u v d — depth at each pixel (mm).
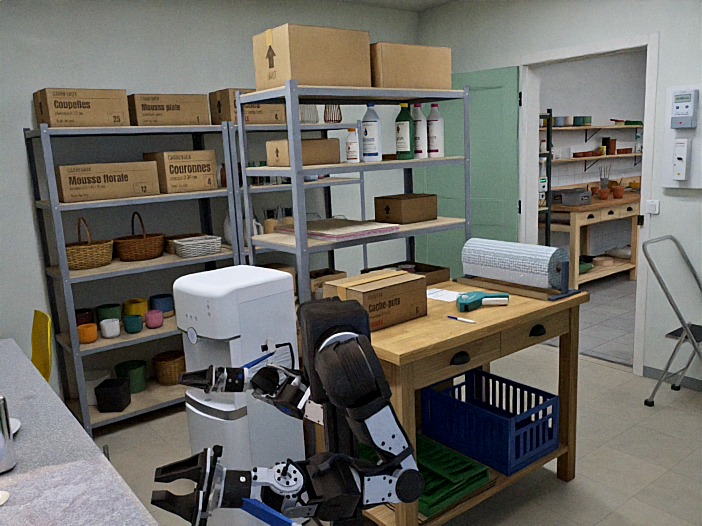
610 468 2856
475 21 4532
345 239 2516
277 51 2427
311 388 1111
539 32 4125
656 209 3677
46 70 3365
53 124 3081
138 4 3621
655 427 3233
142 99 3346
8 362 1946
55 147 3442
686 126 3370
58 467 1268
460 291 2728
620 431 3207
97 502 1128
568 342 2630
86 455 1314
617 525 2437
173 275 3968
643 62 7245
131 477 2967
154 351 3954
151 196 3367
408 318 2306
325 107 4237
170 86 3800
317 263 4669
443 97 3019
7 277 3376
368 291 2163
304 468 1008
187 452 3191
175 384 3813
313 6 4361
